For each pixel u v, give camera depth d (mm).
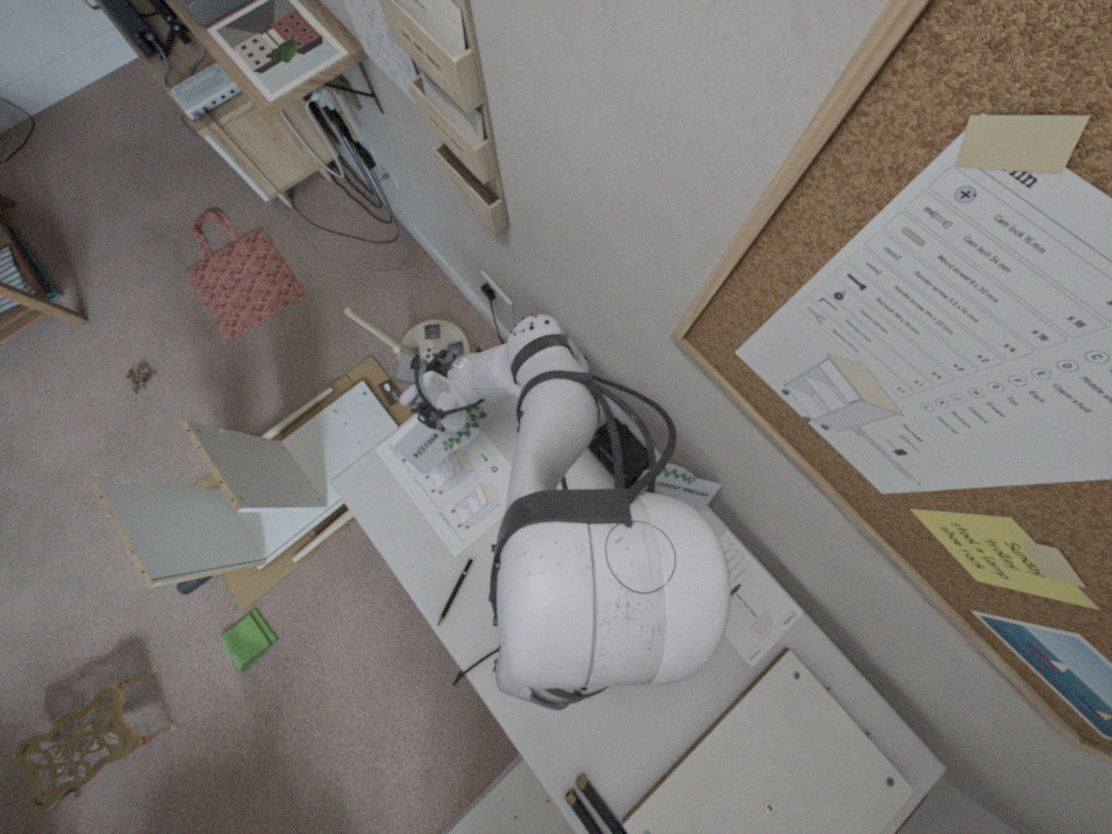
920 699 746
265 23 831
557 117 471
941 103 204
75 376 1740
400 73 740
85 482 1633
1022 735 549
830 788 752
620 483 211
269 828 1356
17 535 1588
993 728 600
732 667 814
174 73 1505
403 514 891
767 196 307
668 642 175
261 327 1783
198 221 1899
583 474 907
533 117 510
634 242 514
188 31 1508
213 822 1362
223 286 1823
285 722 1428
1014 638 420
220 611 1515
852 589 670
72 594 1535
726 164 334
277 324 1786
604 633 171
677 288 505
